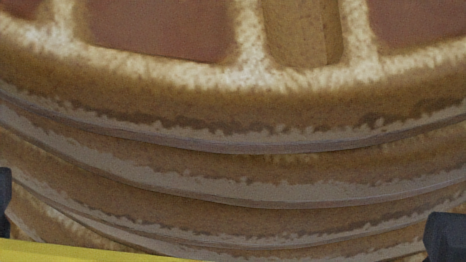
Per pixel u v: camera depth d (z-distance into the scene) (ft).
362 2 0.504
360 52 0.490
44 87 0.497
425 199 0.608
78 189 0.600
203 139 0.504
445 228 0.518
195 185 0.558
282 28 0.509
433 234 0.533
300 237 0.608
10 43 0.488
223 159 0.540
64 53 0.485
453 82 0.495
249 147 0.516
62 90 0.494
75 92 0.493
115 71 0.483
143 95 0.486
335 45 0.500
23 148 0.599
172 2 0.505
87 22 0.496
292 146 0.517
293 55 0.503
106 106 0.496
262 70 0.485
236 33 0.494
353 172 0.546
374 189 0.560
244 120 0.492
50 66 0.486
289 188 0.553
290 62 0.500
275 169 0.541
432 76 0.490
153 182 0.562
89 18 0.498
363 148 0.541
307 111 0.489
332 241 0.632
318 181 0.550
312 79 0.484
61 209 0.685
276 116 0.491
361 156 0.540
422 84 0.490
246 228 0.599
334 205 0.582
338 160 0.540
